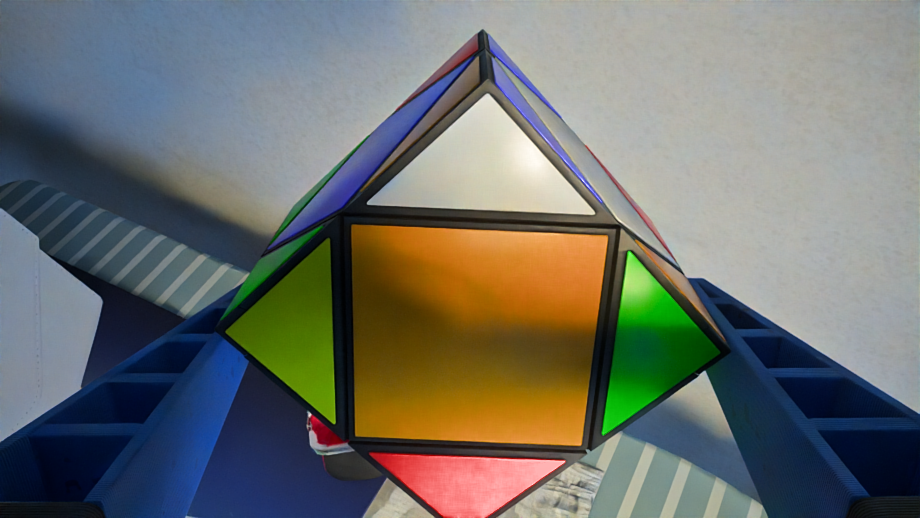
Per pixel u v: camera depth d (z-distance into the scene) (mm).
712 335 114
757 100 349
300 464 456
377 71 457
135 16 535
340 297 112
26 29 620
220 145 604
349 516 434
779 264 413
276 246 133
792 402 98
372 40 440
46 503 80
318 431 436
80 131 706
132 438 92
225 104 560
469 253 108
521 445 122
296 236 123
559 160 103
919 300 386
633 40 358
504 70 123
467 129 101
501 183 104
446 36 411
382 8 419
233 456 461
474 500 126
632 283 110
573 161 114
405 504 441
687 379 117
